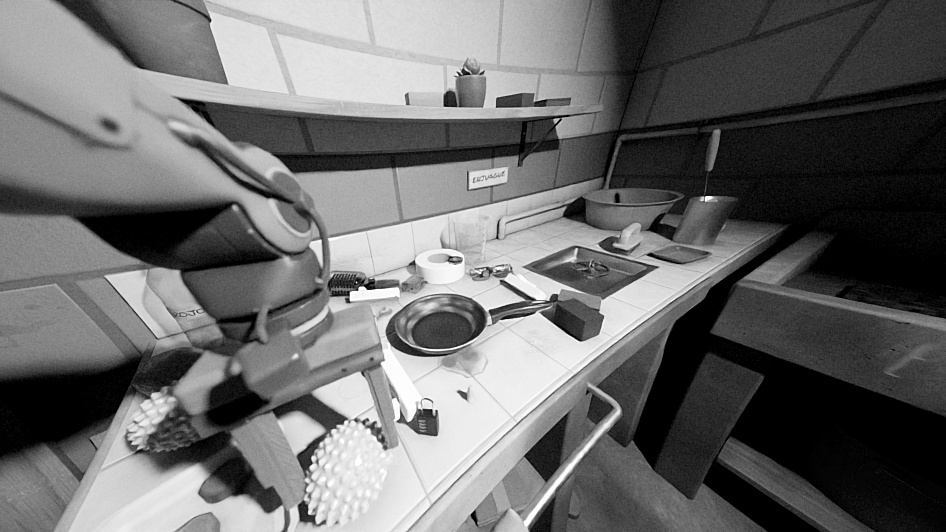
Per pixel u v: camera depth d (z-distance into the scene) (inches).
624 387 43.89
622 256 36.08
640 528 40.05
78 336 22.97
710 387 35.58
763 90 42.27
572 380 18.51
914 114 36.93
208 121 21.85
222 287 7.48
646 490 43.42
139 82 4.95
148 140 4.79
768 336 29.45
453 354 20.85
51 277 21.41
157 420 14.71
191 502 14.10
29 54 3.95
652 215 42.61
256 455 9.94
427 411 15.00
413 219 34.49
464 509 14.20
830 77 39.24
